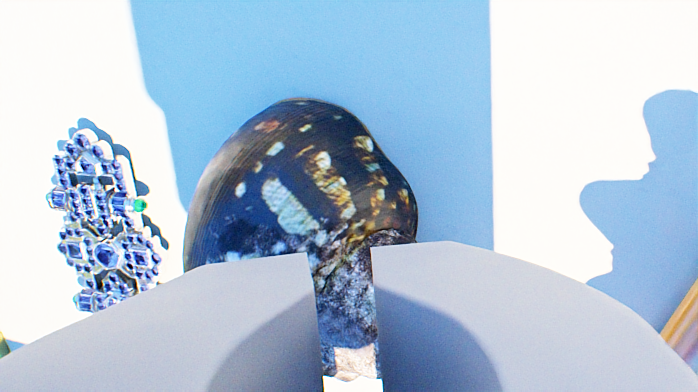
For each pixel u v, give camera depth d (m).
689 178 0.178
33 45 0.198
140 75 0.195
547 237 0.190
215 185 0.171
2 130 0.209
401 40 0.179
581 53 0.172
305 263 0.121
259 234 0.168
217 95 0.193
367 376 0.176
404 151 0.189
